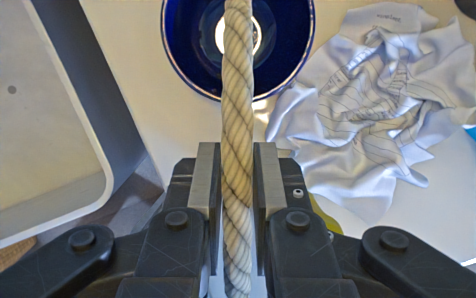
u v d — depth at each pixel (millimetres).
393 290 78
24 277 76
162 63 352
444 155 357
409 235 85
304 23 301
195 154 362
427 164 359
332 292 65
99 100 491
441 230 366
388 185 349
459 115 325
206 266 93
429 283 74
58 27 457
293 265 77
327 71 348
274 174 108
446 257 80
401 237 82
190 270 76
